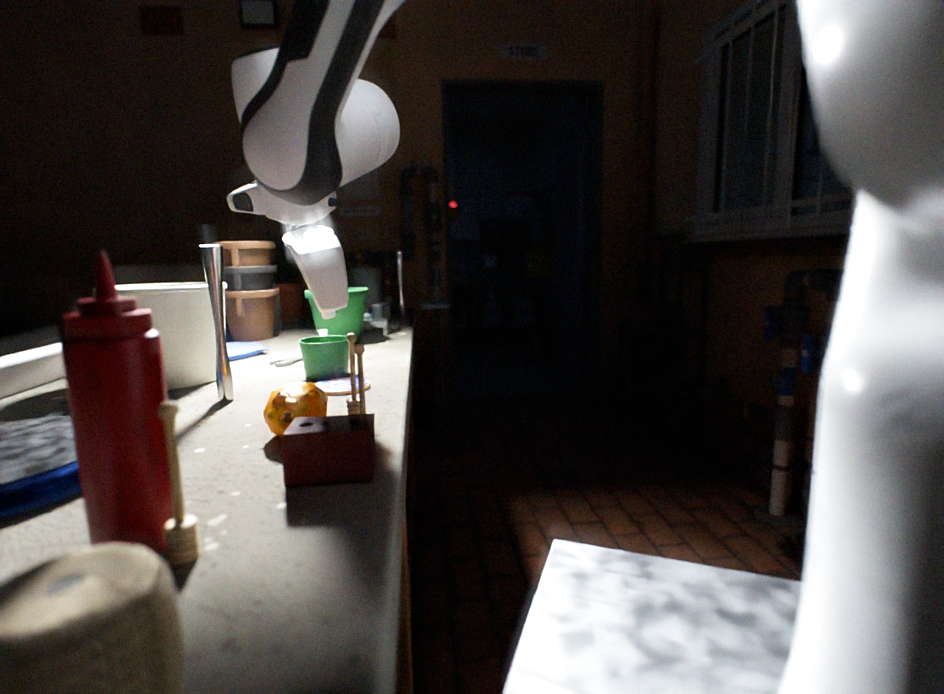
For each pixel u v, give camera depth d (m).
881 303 0.224
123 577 0.204
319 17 0.377
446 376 3.261
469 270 5.409
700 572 0.428
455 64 2.979
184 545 0.329
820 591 0.223
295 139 0.422
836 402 0.211
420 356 3.224
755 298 2.087
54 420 0.548
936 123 0.117
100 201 2.905
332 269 0.573
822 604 0.221
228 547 0.349
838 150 0.154
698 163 2.469
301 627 0.271
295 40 0.391
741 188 2.096
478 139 5.768
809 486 1.834
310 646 0.258
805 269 1.811
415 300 3.167
